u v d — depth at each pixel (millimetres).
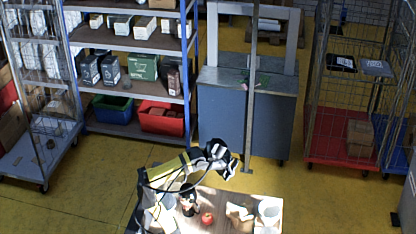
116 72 3606
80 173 3492
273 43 5440
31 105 3941
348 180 3430
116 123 3869
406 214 2867
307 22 6106
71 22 3501
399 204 3070
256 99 3195
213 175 3489
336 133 3614
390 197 3261
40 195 3271
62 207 3175
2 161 3290
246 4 3048
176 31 3350
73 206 3187
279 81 3221
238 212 1885
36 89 3959
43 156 3351
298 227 3039
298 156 3682
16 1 3314
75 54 3676
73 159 3635
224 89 3209
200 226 1880
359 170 3527
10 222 3027
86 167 3554
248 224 1869
